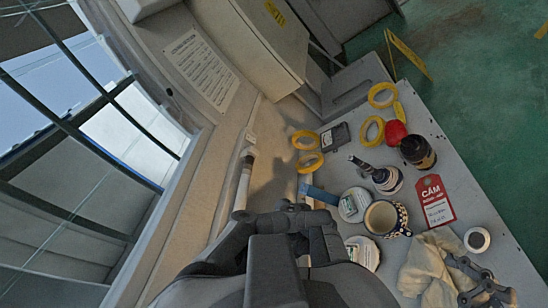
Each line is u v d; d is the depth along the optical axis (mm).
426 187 362
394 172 416
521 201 546
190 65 453
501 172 740
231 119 495
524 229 434
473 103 1233
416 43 2222
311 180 504
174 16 472
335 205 405
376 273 220
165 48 386
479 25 1830
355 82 1079
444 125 1235
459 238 222
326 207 425
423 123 530
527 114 898
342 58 2892
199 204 228
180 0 504
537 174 596
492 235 194
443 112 1330
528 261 127
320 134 675
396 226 267
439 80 1607
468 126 1116
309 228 84
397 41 1602
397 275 204
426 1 2887
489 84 1267
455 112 1268
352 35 3288
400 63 2098
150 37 348
